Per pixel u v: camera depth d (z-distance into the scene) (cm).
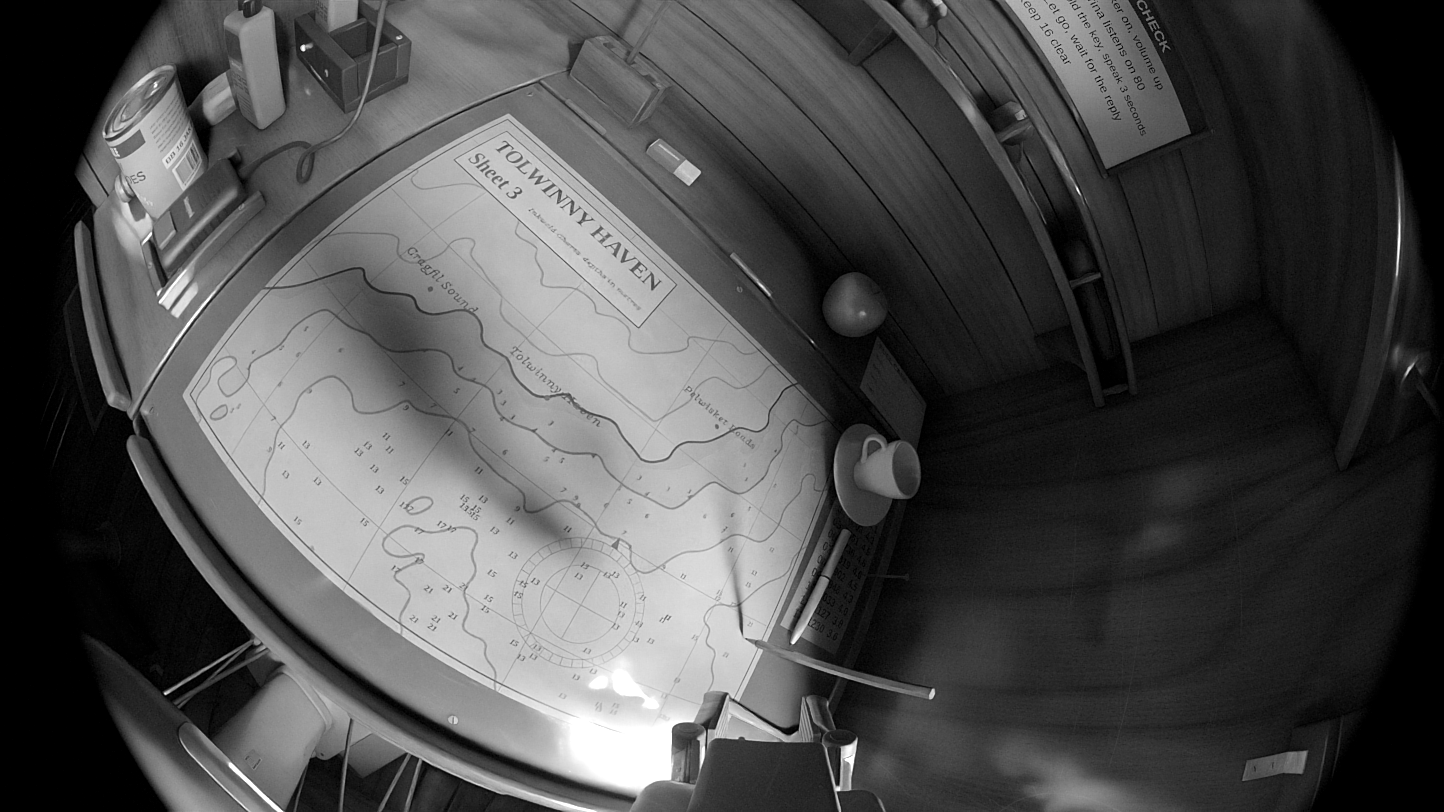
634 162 36.0
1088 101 20.1
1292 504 9.2
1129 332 34.1
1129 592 20.8
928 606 37.2
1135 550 22.6
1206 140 13.8
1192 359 25.5
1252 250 15.9
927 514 46.4
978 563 36.2
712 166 42.8
